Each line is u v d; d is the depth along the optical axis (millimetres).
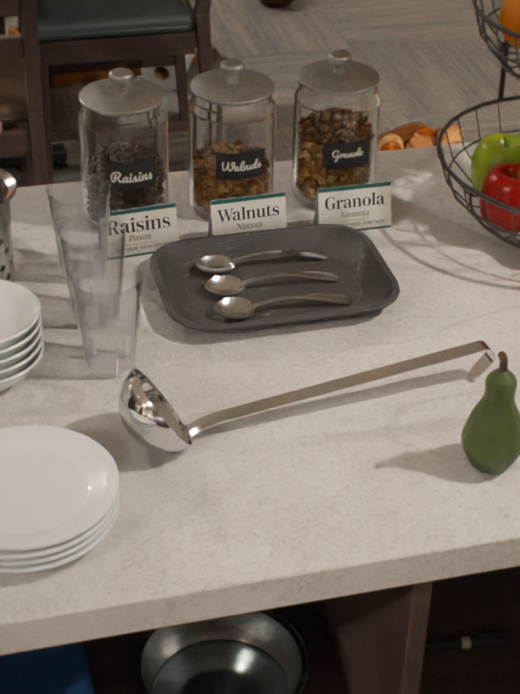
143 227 1600
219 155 1620
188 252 1591
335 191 1643
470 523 1243
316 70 1653
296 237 1621
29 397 1383
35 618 1139
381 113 3931
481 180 1673
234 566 1192
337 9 4574
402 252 1628
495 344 1476
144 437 1274
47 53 3233
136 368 1312
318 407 1379
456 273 1592
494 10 1633
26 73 2747
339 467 1304
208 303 1522
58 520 1186
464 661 1627
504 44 1623
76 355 1443
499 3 4649
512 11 1573
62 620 1148
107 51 3264
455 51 4307
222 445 1327
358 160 1666
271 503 1260
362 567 1202
